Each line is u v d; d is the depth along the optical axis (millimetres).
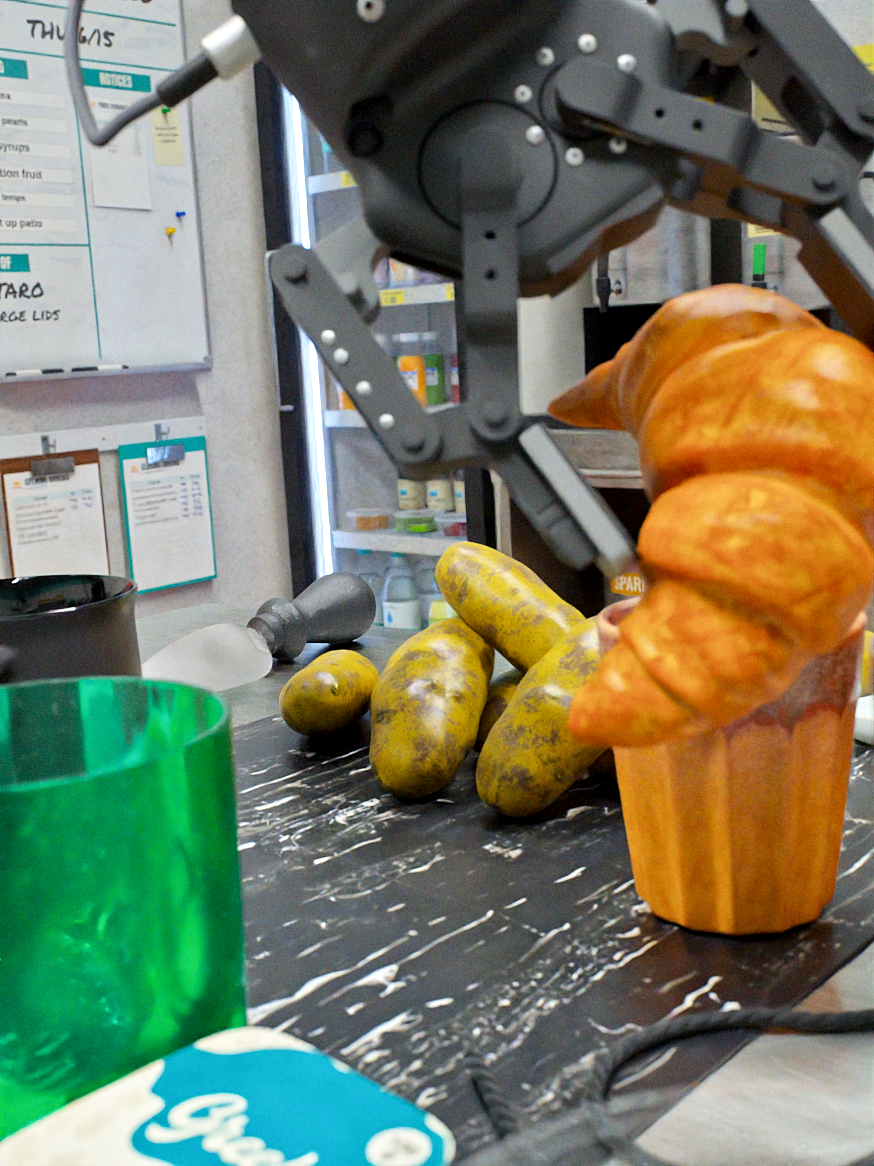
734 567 286
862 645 407
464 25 302
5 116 2638
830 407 295
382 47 296
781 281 2459
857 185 312
